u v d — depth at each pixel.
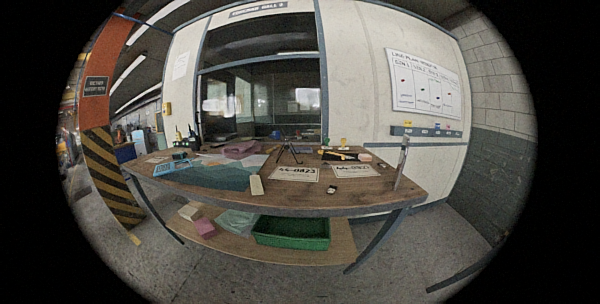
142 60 1.024
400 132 0.712
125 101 2.579
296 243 0.520
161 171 0.347
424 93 0.648
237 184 0.341
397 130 0.711
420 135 0.701
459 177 0.777
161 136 2.818
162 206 0.975
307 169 0.457
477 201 0.393
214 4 0.577
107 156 0.387
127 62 0.742
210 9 0.648
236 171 0.430
